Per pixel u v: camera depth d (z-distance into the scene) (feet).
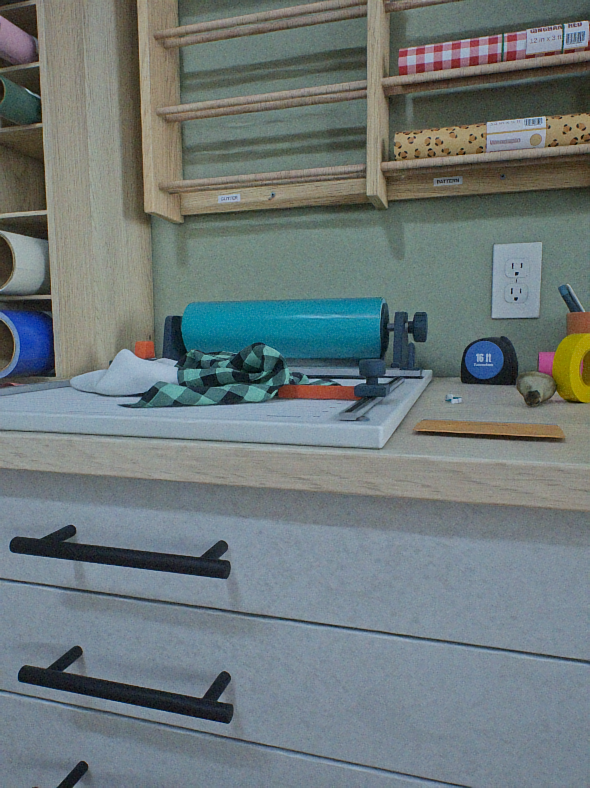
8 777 1.641
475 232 2.959
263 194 3.204
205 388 1.530
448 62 2.639
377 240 3.105
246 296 3.352
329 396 1.634
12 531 1.542
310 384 1.792
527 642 1.187
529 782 1.217
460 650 1.229
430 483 1.137
